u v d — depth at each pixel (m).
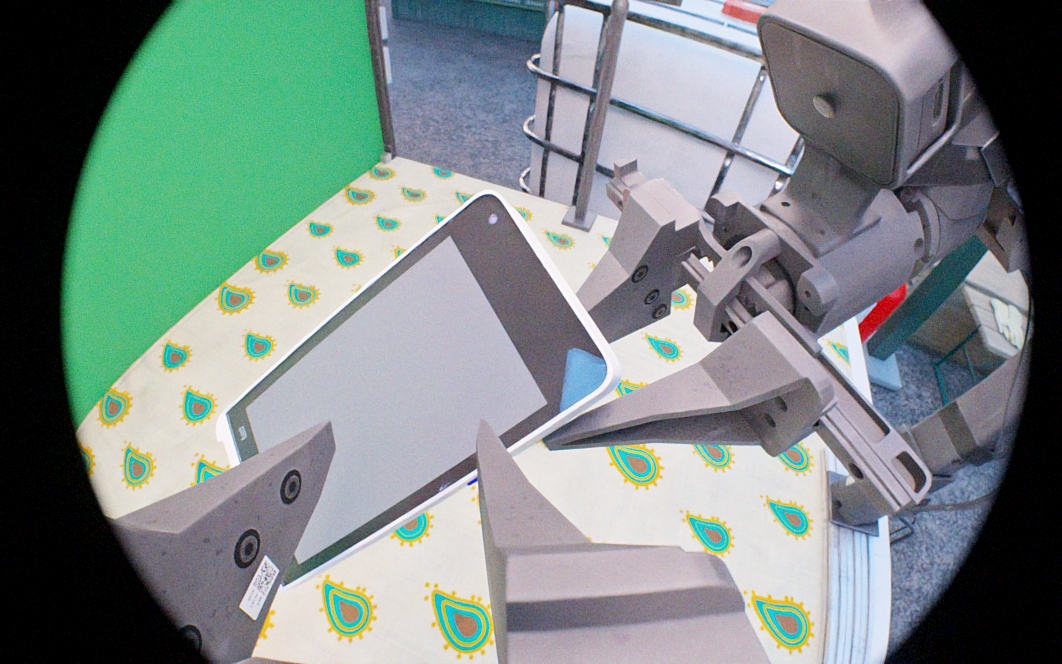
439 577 0.409
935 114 0.089
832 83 0.092
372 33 0.747
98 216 0.415
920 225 0.135
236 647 0.072
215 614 0.068
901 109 0.078
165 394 0.500
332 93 0.725
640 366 0.619
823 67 0.091
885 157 0.095
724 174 1.088
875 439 0.119
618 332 0.179
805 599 0.420
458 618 0.386
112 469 0.419
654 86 1.087
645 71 1.081
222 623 0.070
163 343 0.551
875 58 0.074
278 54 0.588
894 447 0.112
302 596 0.378
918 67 0.071
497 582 0.065
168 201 0.507
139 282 0.500
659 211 0.149
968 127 0.110
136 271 0.492
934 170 0.125
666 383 0.131
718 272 0.144
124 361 0.505
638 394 0.133
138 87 0.406
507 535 0.070
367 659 0.351
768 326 0.116
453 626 0.381
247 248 0.666
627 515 0.473
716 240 0.169
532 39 4.798
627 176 0.201
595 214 0.854
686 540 0.459
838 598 0.407
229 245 0.629
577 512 0.470
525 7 4.551
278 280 0.658
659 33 1.054
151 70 0.414
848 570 0.425
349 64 0.736
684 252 0.163
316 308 0.628
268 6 0.536
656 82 1.078
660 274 0.167
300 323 0.605
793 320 0.130
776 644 0.388
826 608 0.407
